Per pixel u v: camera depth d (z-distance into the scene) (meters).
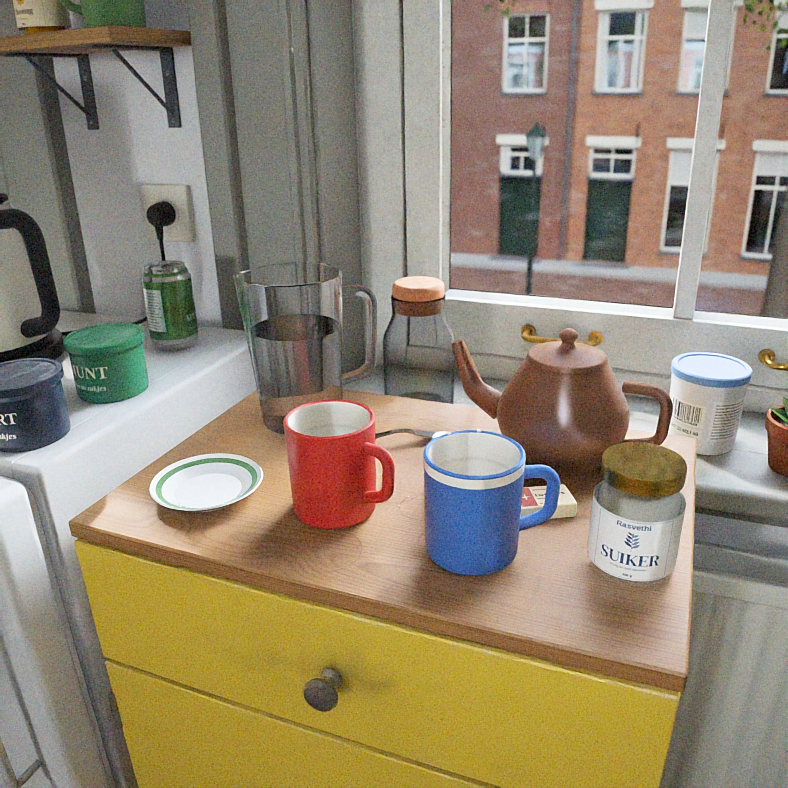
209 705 0.697
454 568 0.582
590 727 0.527
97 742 0.823
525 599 0.556
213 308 1.133
